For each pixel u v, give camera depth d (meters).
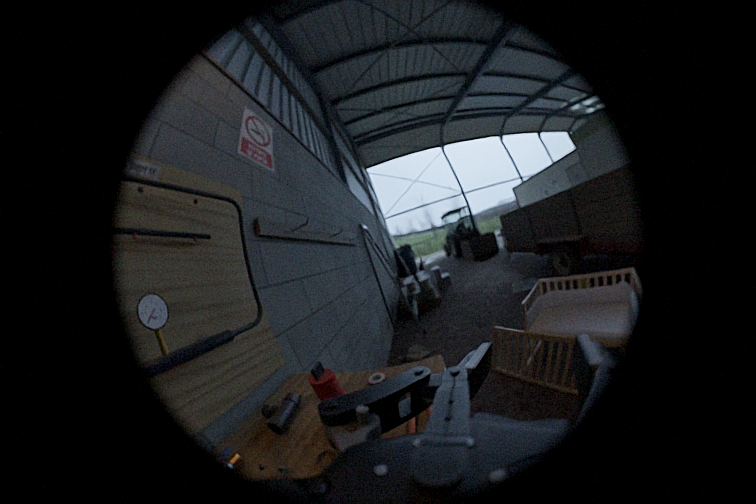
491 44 2.059
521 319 1.383
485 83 4.780
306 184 1.253
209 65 0.238
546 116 7.451
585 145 1.964
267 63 1.087
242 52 0.618
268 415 0.236
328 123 3.421
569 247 1.253
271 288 0.618
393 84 4.618
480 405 0.693
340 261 1.491
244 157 0.592
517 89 4.852
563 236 1.422
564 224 1.402
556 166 4.054
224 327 0.330
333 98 4.714
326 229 1.409
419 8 1.266
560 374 0.506
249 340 0.398
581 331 0.414
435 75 4.337
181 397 0.110
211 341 0.222
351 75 3.716
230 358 0.300
